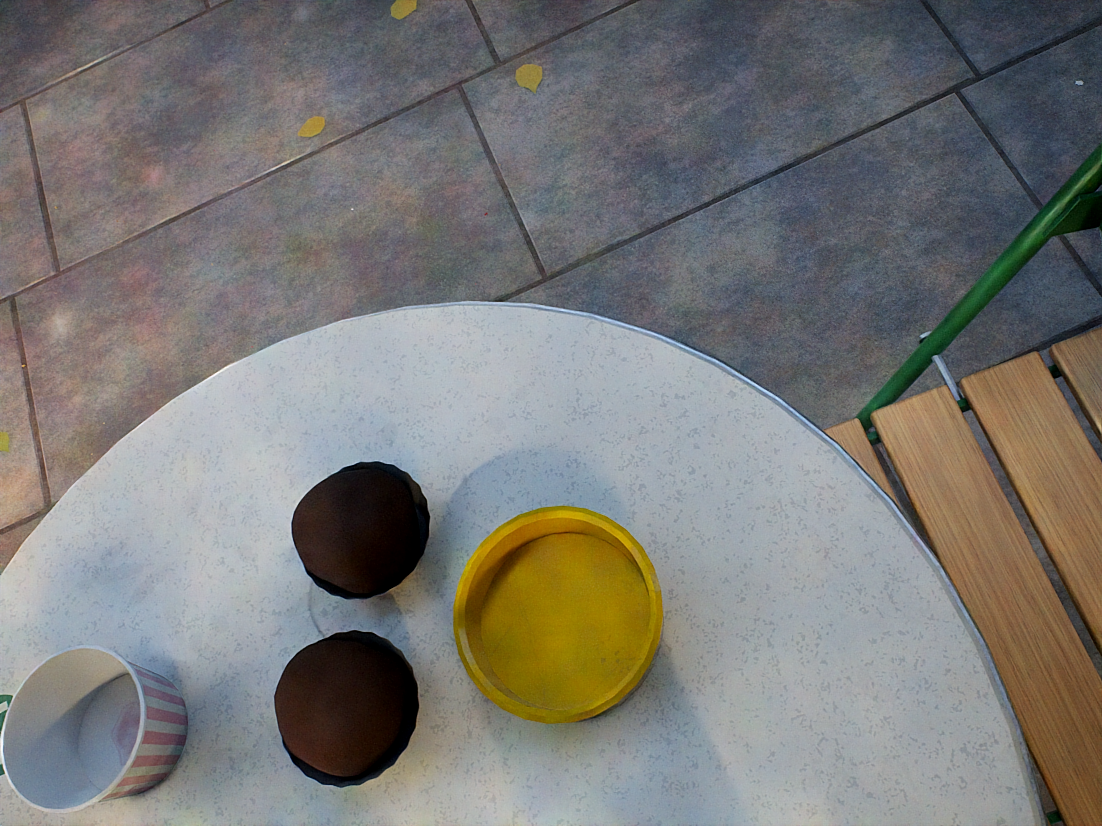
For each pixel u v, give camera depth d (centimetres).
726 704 46.8
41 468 148.6
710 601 48.5
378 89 160.6
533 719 45.1
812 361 130.0
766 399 51.5
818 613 47.3
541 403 54.0
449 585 51.5
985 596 71.5
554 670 48.1
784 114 143.7
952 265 130.7
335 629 51.9
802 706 46.1
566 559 49.9
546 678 48.1
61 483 146.7
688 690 47.3
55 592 56.0
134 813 50.7
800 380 129.4
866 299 131.4
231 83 167.5
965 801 43.4
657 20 154.1
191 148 164.2
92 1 181.2
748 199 140.1
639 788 46.2
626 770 46.6
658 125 147.4
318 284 149.8
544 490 52.2
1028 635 70.0
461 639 46.9
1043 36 139.7
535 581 49.8
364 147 157.1
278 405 57.3
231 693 51.8
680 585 49.1
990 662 45.7
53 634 55.1
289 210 155.7
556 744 47.7
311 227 153.7
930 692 45.2
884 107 140.8
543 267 143.2
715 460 51.0
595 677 47.6
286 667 46.7
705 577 49.0
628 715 47.5
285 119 162.4
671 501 50.7
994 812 43.0
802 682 46.4
